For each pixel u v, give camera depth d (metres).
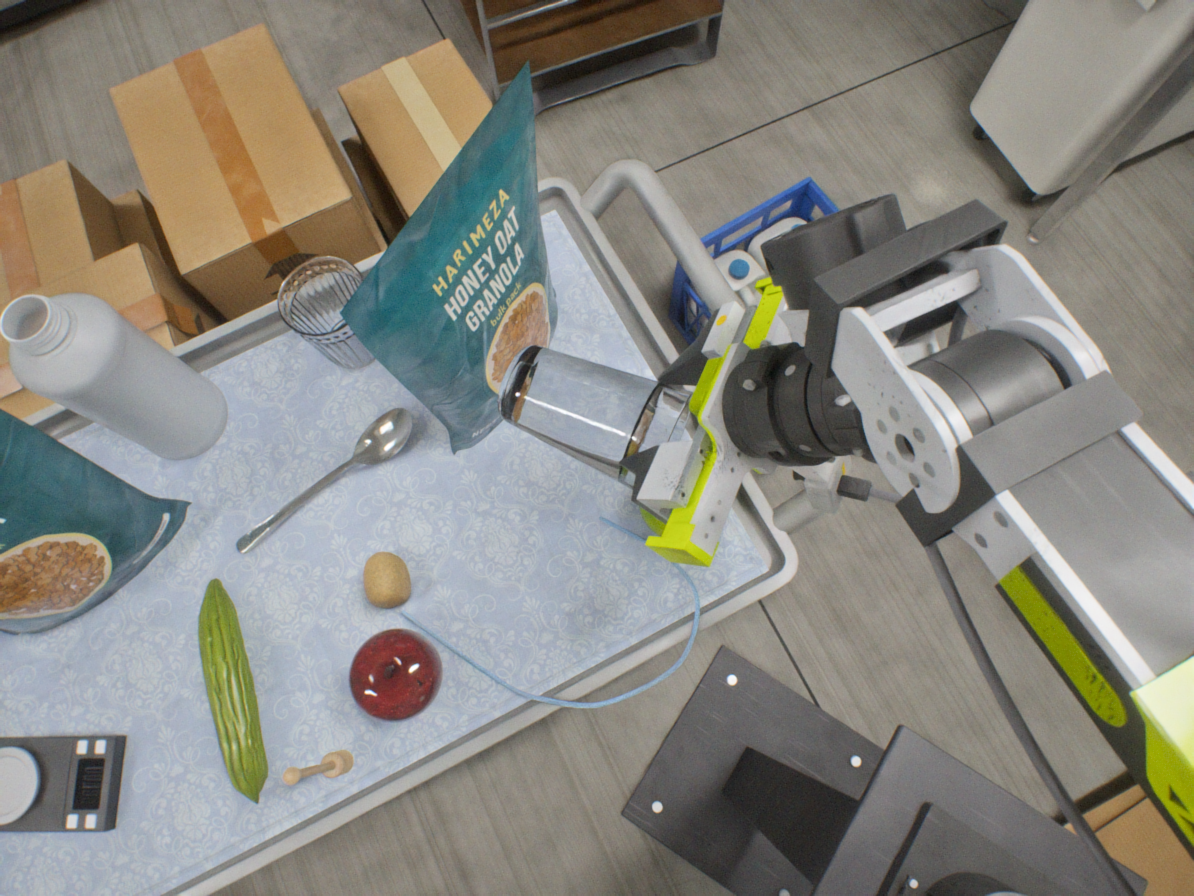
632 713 1.454
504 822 1.397
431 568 0.673
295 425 0.718
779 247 0.318
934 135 1.865
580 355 0.735
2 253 1.154
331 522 0.688
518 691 0.623
